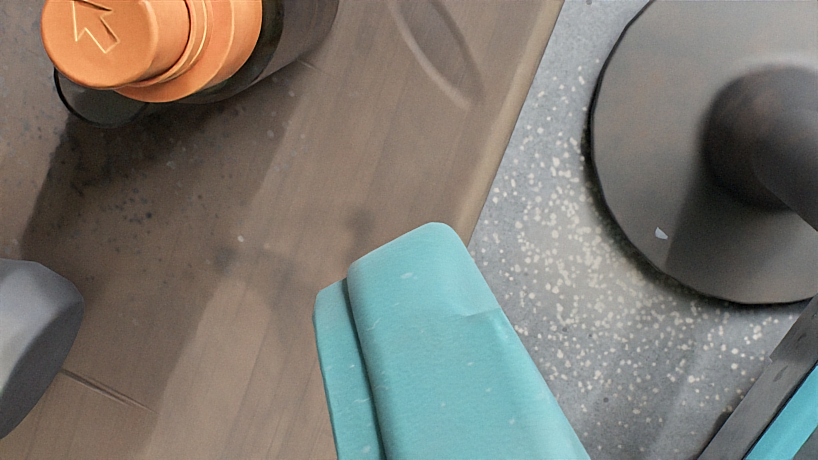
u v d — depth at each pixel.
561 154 0.874
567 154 0.872
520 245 0.893
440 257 0.083
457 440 0.067
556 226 0.887
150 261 0.264
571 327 0.904
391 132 0.252
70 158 0.260
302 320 0.263
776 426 0.767
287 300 0.263
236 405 0.270
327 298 0.086
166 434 0.273
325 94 0.251
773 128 0.743
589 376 0.911
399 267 0.083
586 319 0.901
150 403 0.272
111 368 0.270
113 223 0.262
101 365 0.271
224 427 0.271
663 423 0.914
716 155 0.817
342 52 0.249
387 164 0.254
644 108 0.839
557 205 0.883
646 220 0.861
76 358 0.271
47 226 0.264
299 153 0.255
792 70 0.806
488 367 0.071
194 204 0.260
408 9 0.246
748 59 0.817
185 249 0.262
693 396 0.907
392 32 0.247
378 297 0.081
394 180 0.254
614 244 0.884
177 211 0.260
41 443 0.277
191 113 0.255
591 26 0.851
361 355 0.078
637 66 0.836
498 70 0.247
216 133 0.255
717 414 0.909
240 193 0.258
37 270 0.247
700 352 0.899
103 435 0.275
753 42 0.817
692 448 0.917
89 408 0.273
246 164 0.256
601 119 0.850
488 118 0.249
